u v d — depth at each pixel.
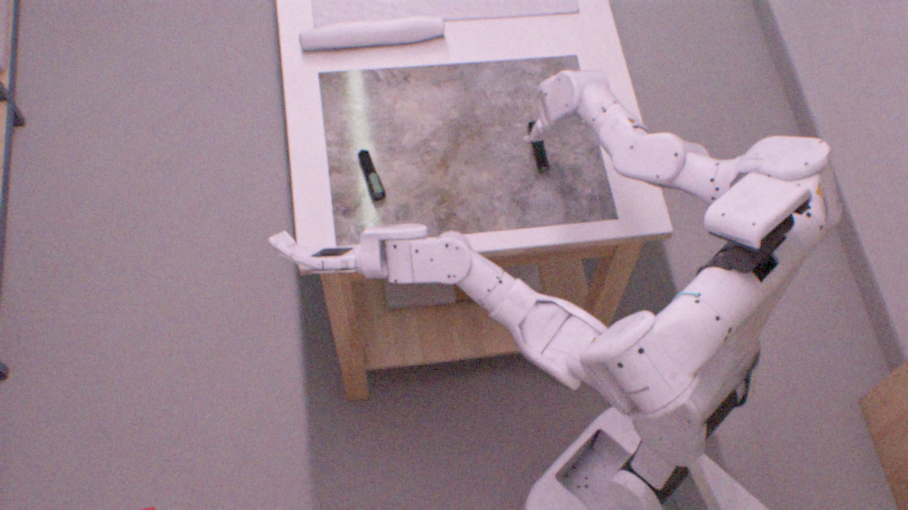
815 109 3.307
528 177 2.119
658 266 3.109
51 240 2.974
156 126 3.203
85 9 3.407
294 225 3.070
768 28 3.573
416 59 2.253
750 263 1.251
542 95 1.846
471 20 2.324
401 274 1.538
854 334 3.049
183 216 3.052
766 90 3.495
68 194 3.054
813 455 2.845
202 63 3.342
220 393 2.786
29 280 2.905
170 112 3.235
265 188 3.126
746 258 1.250
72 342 2.823
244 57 3.370
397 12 2.312
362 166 2.072
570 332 1.531
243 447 2.716
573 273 2.811
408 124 2.160
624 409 1.373
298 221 2.021
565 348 1.525
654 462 1.934
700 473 2.129
